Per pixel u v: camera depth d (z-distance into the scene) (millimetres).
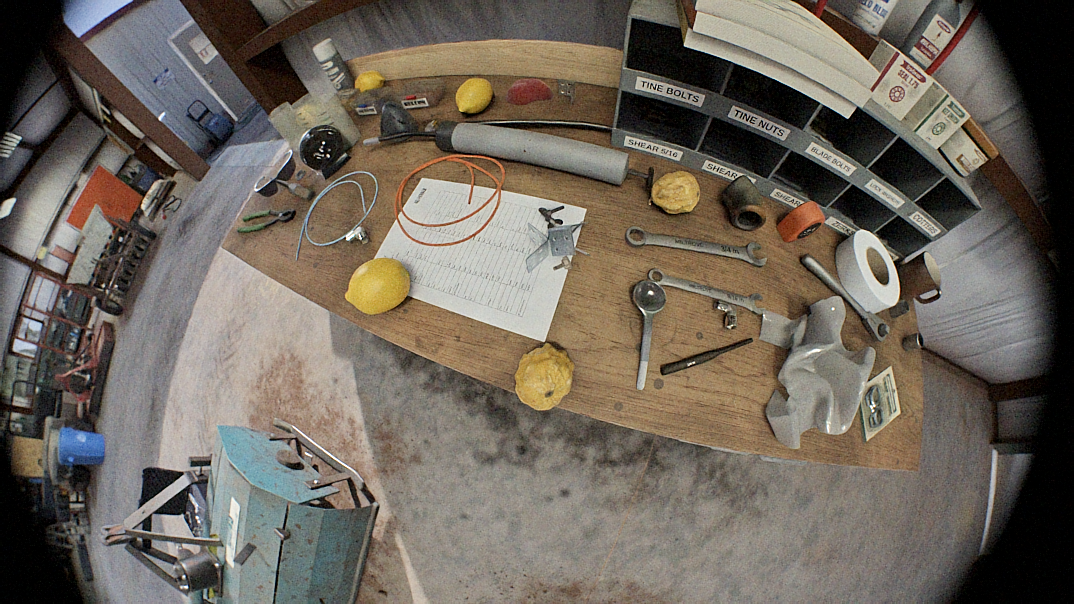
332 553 736
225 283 1675
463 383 1225
